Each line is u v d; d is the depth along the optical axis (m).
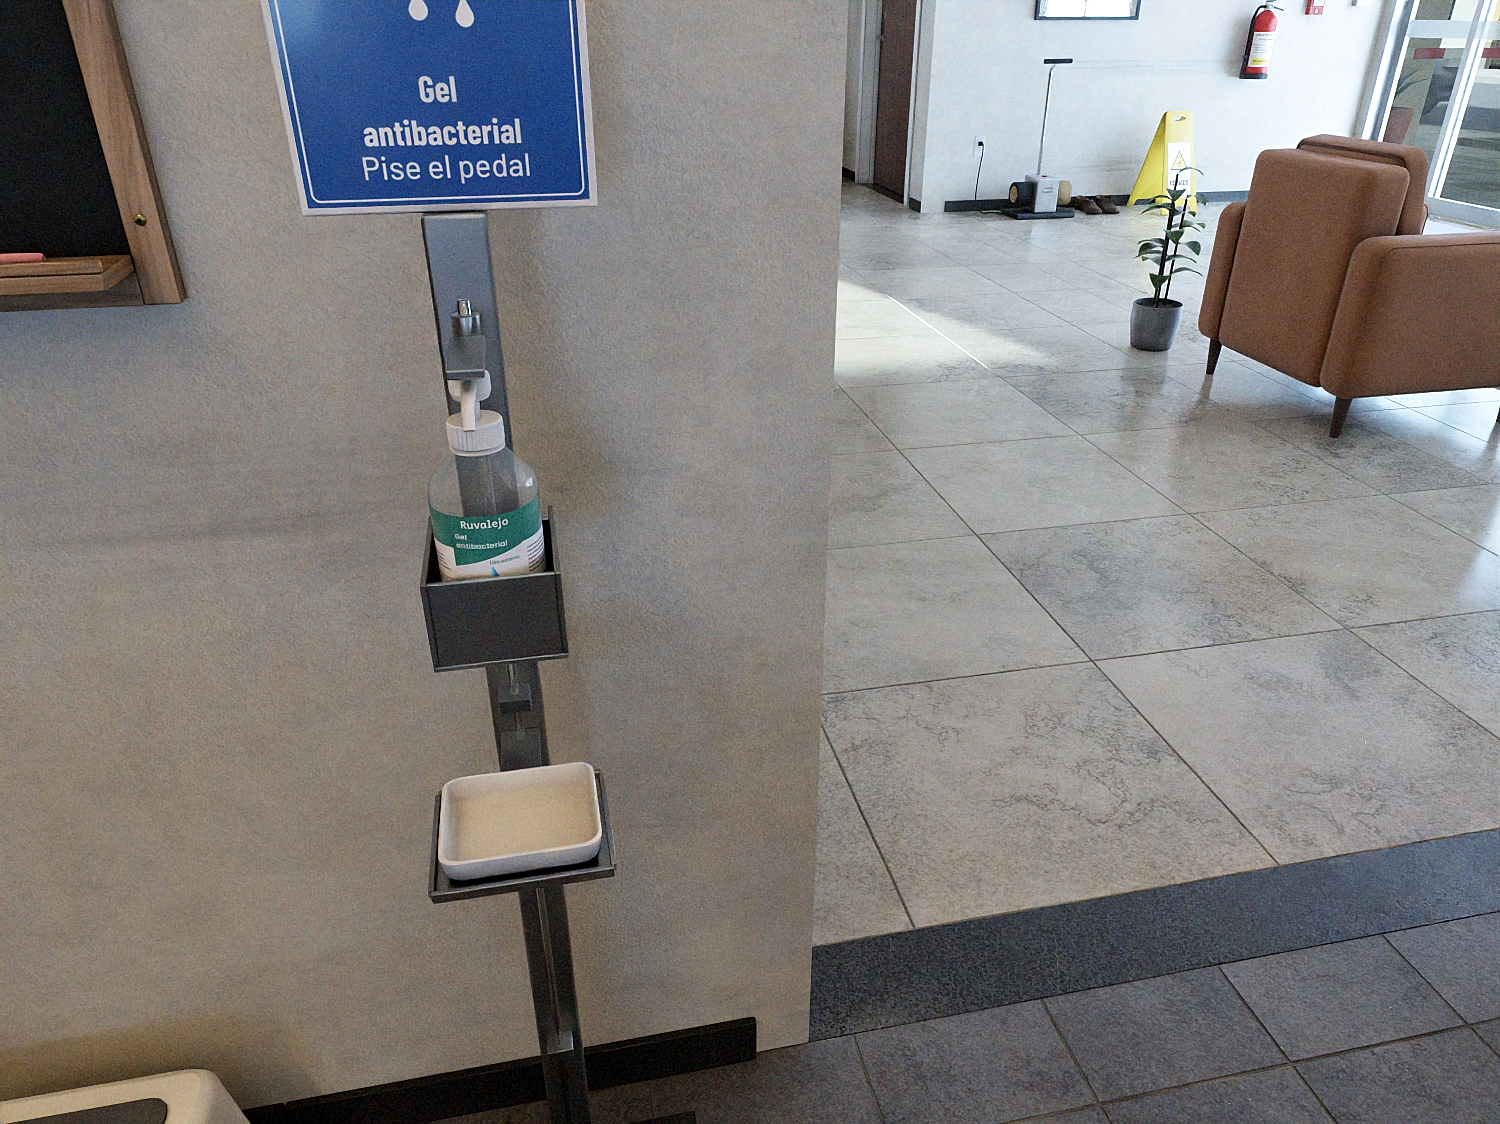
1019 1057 1.333
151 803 0.986
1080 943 1.496
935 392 3.655
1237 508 2.805
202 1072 1.048
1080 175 7.019
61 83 0.703
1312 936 1.507
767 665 1.062
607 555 0.966
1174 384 3.735
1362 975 1.446
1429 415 3.450
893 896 1.575
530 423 0.893
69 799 0.966
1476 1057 1.333
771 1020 1.317
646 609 1.002
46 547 0.855
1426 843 1.676
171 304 0.791
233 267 0.788
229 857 1.032
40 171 0.724
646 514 0.956
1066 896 1.575
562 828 0.721
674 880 1.172
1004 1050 1.342
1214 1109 1.270
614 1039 1.272
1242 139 7.142
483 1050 1.233
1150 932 1.514
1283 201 3.300
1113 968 1.457
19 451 0.816
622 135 0.803
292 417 0.849
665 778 1.102
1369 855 1.652
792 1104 1.275
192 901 1.047
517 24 0.615
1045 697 2.032
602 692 1.035
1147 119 6.938
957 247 5.895
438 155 0.638
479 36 0.613
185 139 0.743
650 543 0.970
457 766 1.040
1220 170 7.213
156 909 1.043
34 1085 1.114
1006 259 5.611
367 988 1.150
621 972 1.222
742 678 1.063
